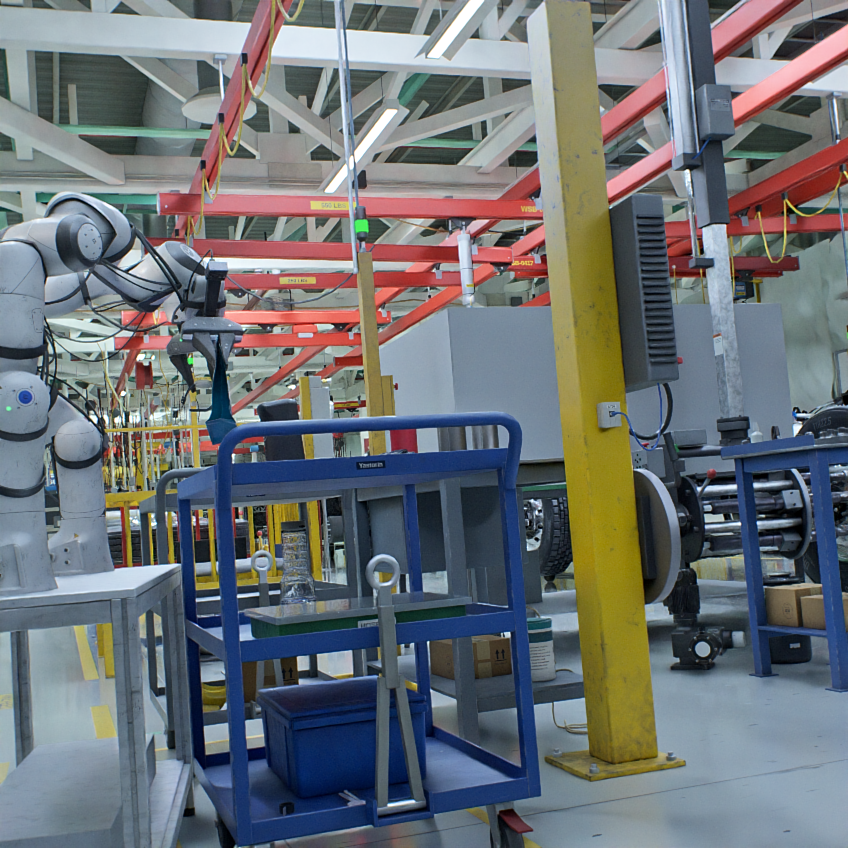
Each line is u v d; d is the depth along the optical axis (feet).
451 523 11.033
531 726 7.448
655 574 10.467
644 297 10.306
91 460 9.095
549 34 10.773
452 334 17.661
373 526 14.276
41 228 6.755
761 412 19.312
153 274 7.989
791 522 16.568
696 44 17.408
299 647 7.009
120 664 5.905
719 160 17.332
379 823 6.876
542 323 18.171
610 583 10.399
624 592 10.436
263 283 41.895
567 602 19.573
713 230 17.229
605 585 10.381
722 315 17.130
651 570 10.457
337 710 7.795
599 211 10.750
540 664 11.515
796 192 38.754
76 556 9.060
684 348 18.957
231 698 6.842
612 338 10.659
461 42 27.505
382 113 32.054
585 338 10.567
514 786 7.372
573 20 10.866
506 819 7.395
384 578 18.001
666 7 17.439
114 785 7.451
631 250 10.435
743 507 14.956
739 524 16.456
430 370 18.634
